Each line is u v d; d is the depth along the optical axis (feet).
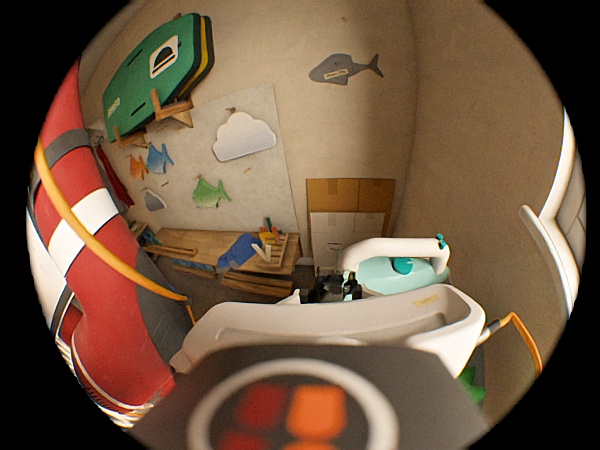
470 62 0.533
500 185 0.690
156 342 0.290
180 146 2.577
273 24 1.283
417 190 2.257
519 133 0.378
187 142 2.522
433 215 1.810
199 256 3.448
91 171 0.204
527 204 0.426
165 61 1.106
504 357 0.289
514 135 0.434
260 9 1.070
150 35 0.680
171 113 1.734
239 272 4.602
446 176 1.467
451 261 1.368
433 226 1.808
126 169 3.117
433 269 0.882
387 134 2.240
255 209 3.430
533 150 0.291
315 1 0.975
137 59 0.908
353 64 1.635
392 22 1.033
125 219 4.555
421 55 1.201
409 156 2.394
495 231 0.765
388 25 1.090
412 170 2.378
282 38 1.452
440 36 0.667
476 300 0.866
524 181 0.435
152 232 4.785
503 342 0.380
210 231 4.062
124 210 4.149
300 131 2.412
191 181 3.118
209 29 1.085
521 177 0.459
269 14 1.150
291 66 1.752
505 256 0.628
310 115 2.230
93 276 0.176
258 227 3.776
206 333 0.278
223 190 3.151
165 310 0.377
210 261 3.322
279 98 2.090
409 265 0.904
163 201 3.567
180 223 4.137
